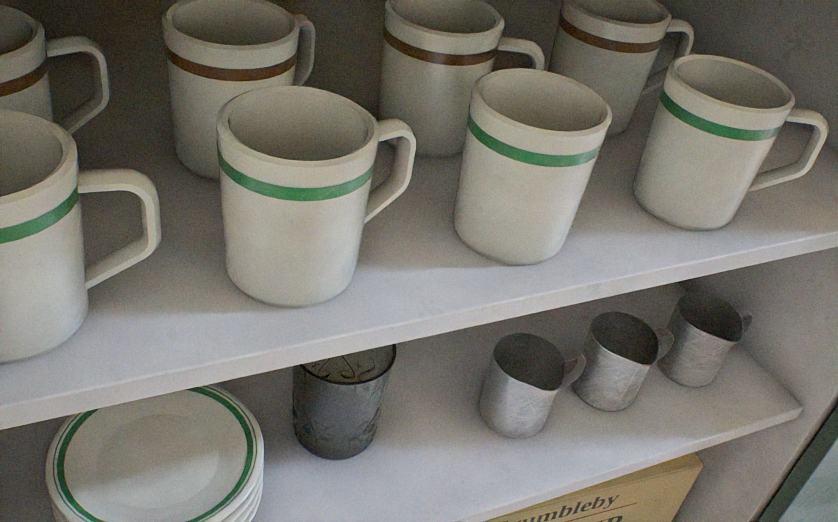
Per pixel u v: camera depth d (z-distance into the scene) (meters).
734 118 0.518
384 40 0.575
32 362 0.402
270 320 0.448
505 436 0.710
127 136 0.570
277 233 0.420
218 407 0.625
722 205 0.564
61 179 0.360
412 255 0.510
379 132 0.430
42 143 0.396
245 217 0.421
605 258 0.537
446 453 0.687
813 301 0.762
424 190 0.570
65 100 0.596
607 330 0.765
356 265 0.480
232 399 0.628
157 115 0.598
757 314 0.825
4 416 0.383
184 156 0.541
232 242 0.442
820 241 0.602
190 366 0.414
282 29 0.536
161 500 0.561
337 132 0.461
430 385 0.744
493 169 0.479
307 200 0.407
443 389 0.743
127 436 0.598
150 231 0.405
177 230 0.497
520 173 0.472
